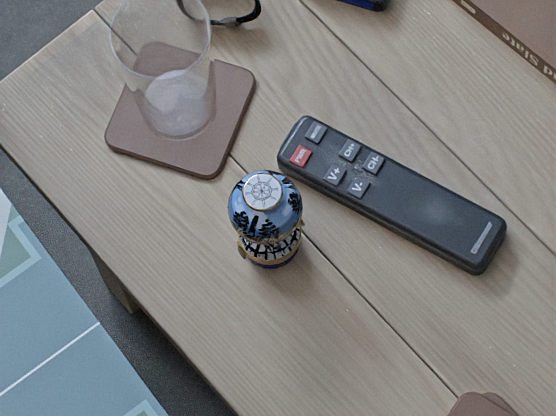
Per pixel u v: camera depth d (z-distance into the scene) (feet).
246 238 3.783
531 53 4.109
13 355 2.712
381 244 4.013
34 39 5.811
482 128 4.108
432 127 4.117
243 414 3.880
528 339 3.909
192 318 3.971
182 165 4.093
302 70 4.190
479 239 3.934
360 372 3.902
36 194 5.600
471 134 4.104
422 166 4.080
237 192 3.765
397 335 3.932
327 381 3.898
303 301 3.972
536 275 3.964
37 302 2.743
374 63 4.187
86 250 5.518
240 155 4.116
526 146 4.085
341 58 4.197
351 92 4.161
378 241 4.016
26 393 2.688
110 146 4.126
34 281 2.756
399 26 4.220
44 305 2.740
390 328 3.939
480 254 3.921
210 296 3.988
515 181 4.053
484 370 3.888
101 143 4.147
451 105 4.134
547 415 3.842
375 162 4.011
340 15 4.240
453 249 3.929
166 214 4.070
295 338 3.940
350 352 3.920
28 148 4.153
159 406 2.668
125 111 4.154
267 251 3.912
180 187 4.094
